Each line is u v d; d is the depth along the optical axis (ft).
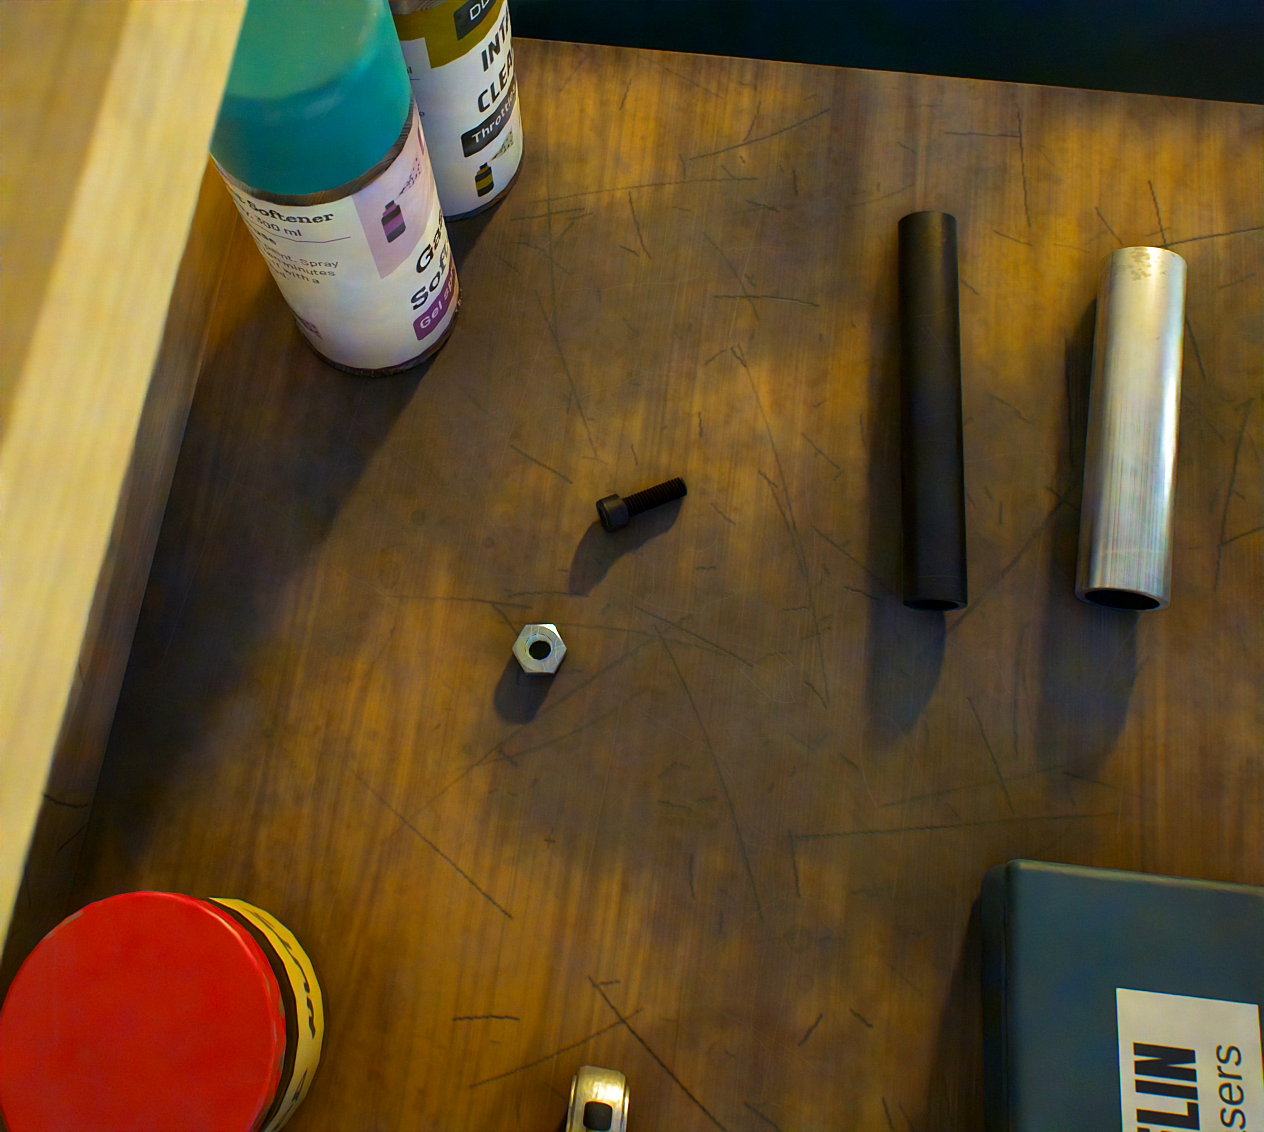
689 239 1.927
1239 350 1.805
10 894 0.290
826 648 1.716
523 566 1.785
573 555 1.784
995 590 1.724
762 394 1.839
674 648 1.732
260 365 1.915
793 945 1.602
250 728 1.741
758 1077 1.557
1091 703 1.668
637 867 1.646
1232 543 1.720
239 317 1.943
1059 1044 1.423
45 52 0.302
